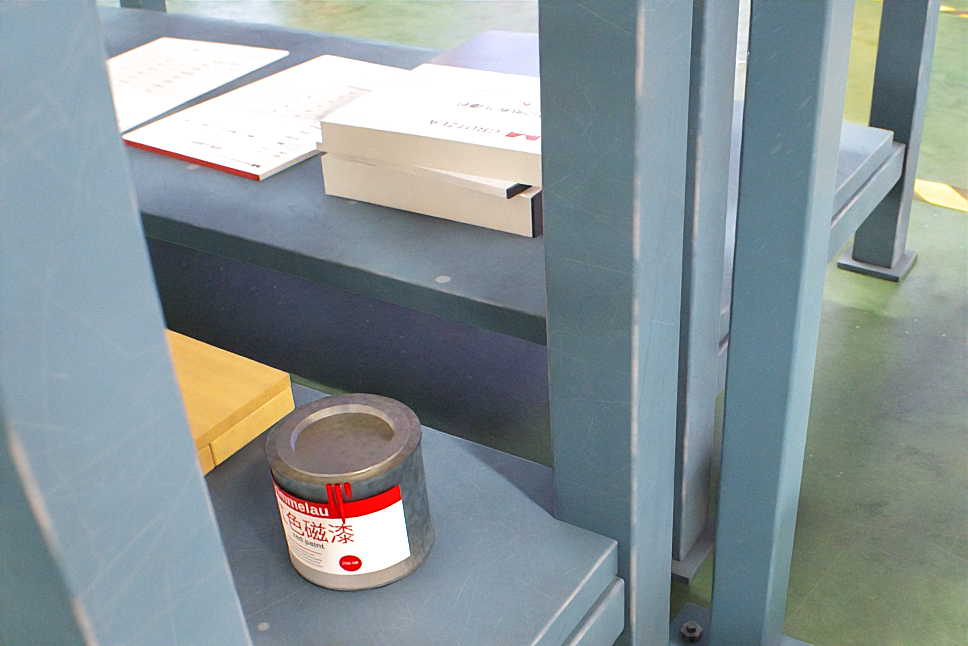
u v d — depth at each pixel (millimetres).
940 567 880
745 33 2038
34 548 246
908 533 912
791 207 556
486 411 1017
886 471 977
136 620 274
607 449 574
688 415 777
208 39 1326
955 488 963
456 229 900
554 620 558
